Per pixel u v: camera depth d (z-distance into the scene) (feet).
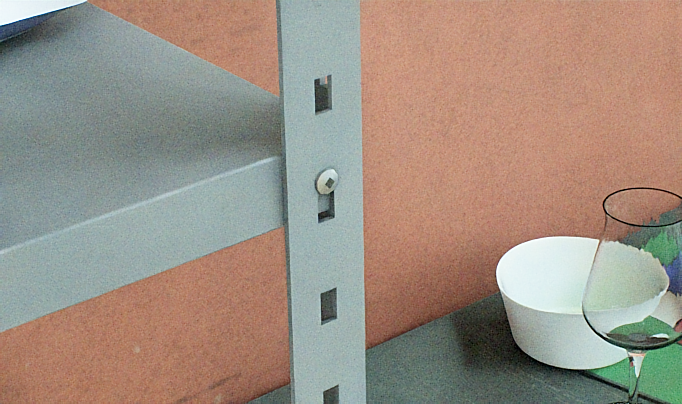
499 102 4.797
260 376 4.574
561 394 4.513
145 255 2.216
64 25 2.760
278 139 2.348
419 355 4.700
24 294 2.115
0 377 4.027
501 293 4.603
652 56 5.158
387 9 4.404
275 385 4.622
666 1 5.110
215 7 4.051
